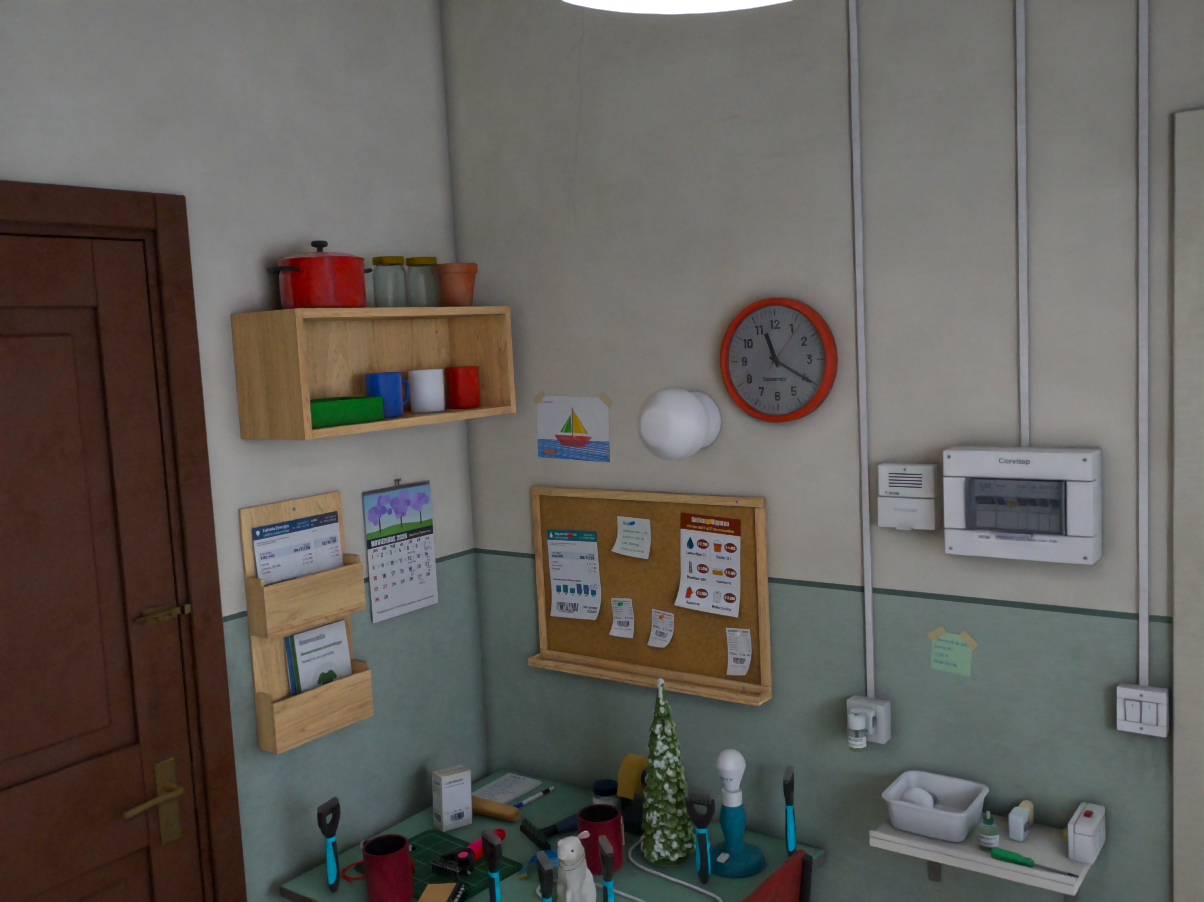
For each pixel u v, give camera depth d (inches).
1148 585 72.42
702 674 93.88
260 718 87.66
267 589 85.78
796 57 82.93
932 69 77.08
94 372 77.08
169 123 80.92
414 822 97.64
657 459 94.51
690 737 95.74
